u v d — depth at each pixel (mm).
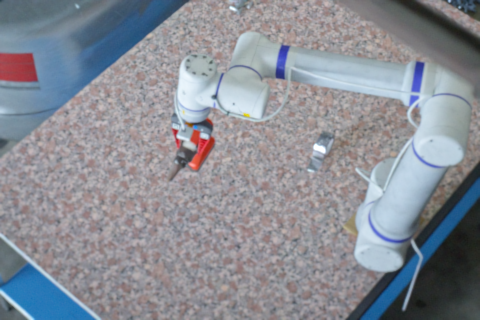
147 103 3881
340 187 3656
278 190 3641
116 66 3994
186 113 2967
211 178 3667
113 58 4255
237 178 3670
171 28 4132
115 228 3514
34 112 4184
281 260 3452
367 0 619
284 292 3370
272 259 3454
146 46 4066
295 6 4230
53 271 3390
